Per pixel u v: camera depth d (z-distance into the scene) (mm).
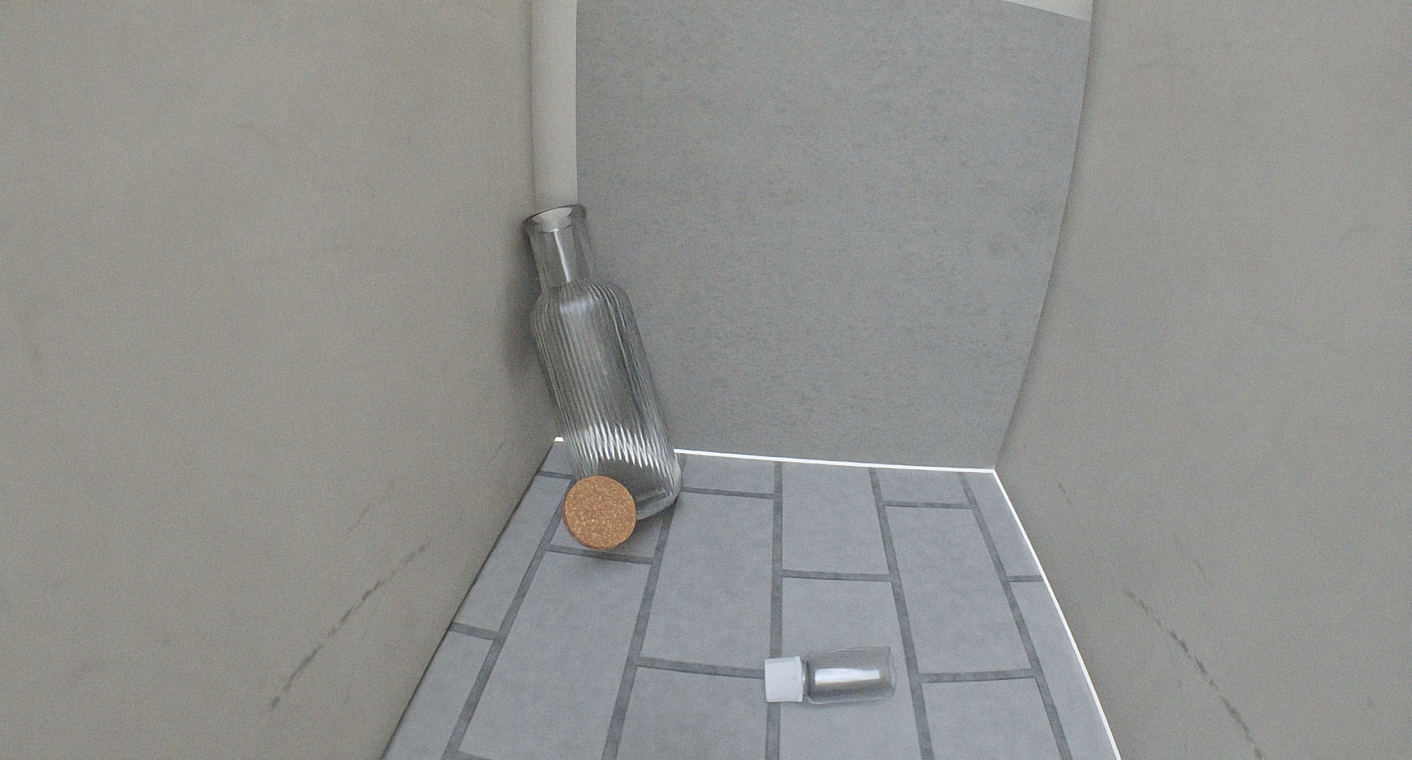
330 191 225
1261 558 201
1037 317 496
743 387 553
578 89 438
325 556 235
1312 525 170
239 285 176
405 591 308
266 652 184
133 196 118
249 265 180
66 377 97
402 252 294
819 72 420
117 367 119
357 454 264
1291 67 175
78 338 102
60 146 83
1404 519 117
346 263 245
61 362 95
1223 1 214
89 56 84
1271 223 208
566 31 416
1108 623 327
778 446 581
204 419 161
